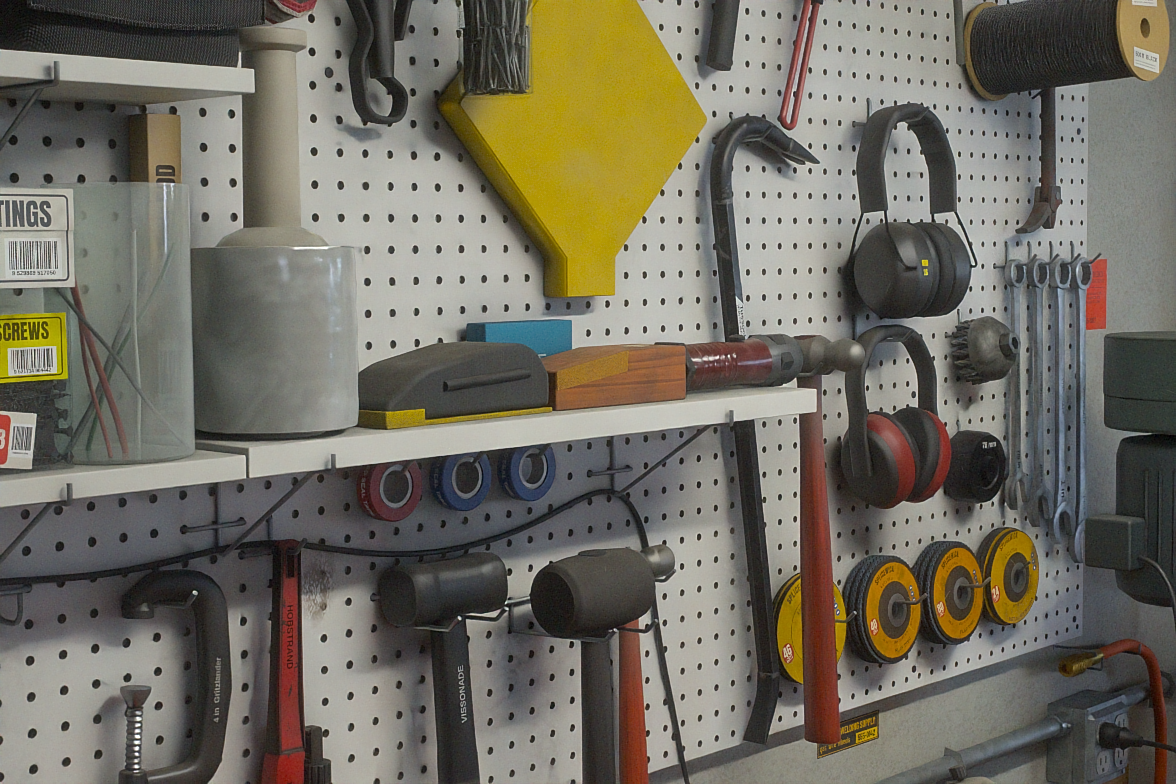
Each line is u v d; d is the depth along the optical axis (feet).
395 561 5.042
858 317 6.422
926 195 6.693
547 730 5.390
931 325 6.756
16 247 3.644
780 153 5.971
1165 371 6.707
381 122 4.738
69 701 4.243
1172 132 8.229
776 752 6.326
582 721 5.145
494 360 4.634
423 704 5.034
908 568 6.541
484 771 5.213
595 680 5.119
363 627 4.868
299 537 4.701
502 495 5.215
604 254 5.336
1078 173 7.482
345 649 4.827
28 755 4.173
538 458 5.192
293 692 4.592
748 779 6.220
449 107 4.919
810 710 5.843
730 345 5.429
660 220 5.681
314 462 4.146
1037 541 7.380
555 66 5.140
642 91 5.407
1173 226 8.278
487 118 4.967
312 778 4.615
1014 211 7.138
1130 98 7.934
